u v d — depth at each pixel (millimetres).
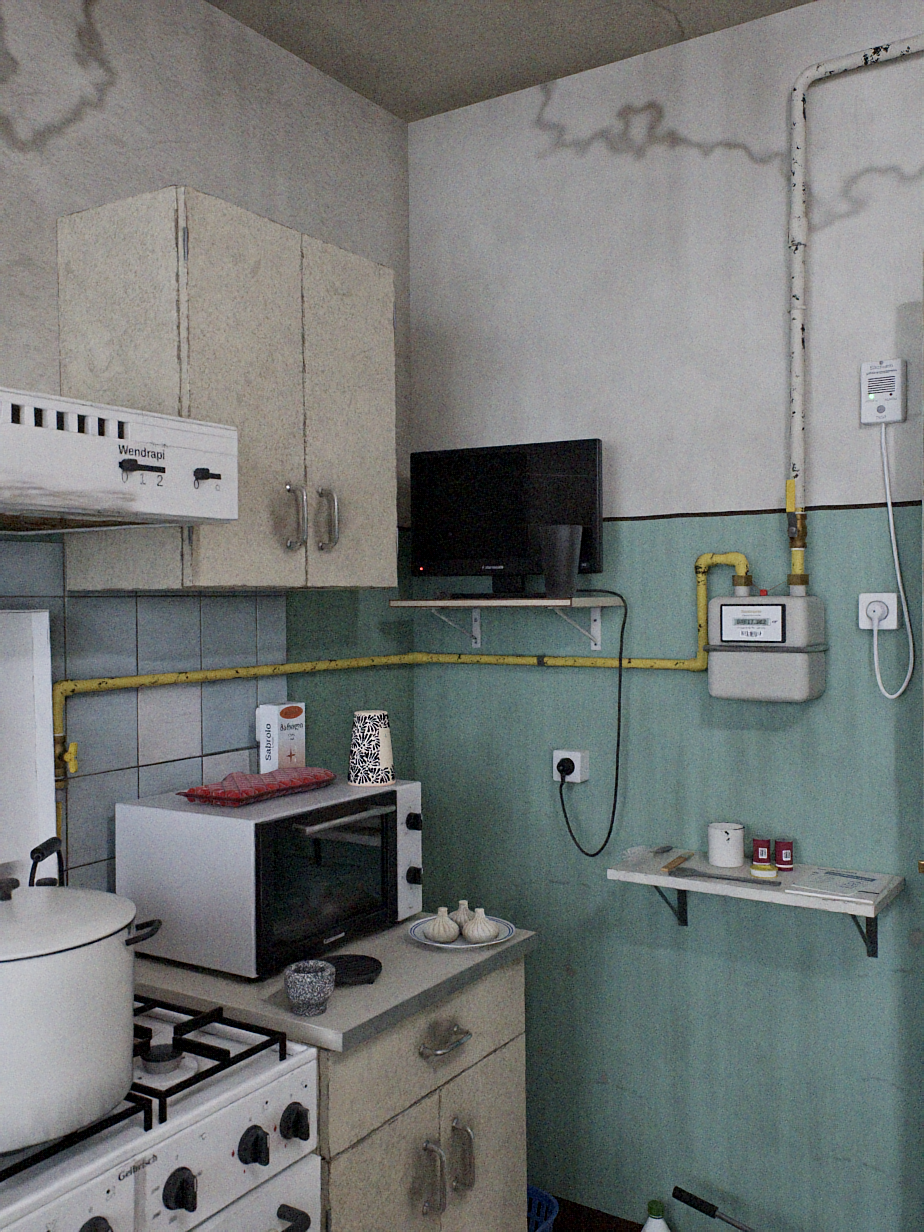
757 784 2304
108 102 2002
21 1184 1224
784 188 2259
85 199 1959
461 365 2677
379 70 2479
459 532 2493
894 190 2147
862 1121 2205
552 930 2567
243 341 1849
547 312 2550
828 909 1995
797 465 2189
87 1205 1224
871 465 2175
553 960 2567
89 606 1948
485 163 2633
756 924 2310
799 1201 2275
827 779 2228
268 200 2339
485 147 2632
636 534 2440
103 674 1972
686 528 2378
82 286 1875
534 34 2331
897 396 2116
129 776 2020
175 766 2110
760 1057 2311
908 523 2140
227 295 1819
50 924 1244
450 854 2715
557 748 2552
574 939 2537
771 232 2273
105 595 1977
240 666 2252
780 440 2268
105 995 1258
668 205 2391
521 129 2580
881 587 2168
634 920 2457
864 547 2184
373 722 2078
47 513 1369
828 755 2226
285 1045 1528
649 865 2249
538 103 2555
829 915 2231
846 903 1978
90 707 1950
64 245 1898
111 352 1840
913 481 2134
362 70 2479
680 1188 2254
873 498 2173
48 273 1896
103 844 1973
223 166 2233
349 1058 1639
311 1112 1526
